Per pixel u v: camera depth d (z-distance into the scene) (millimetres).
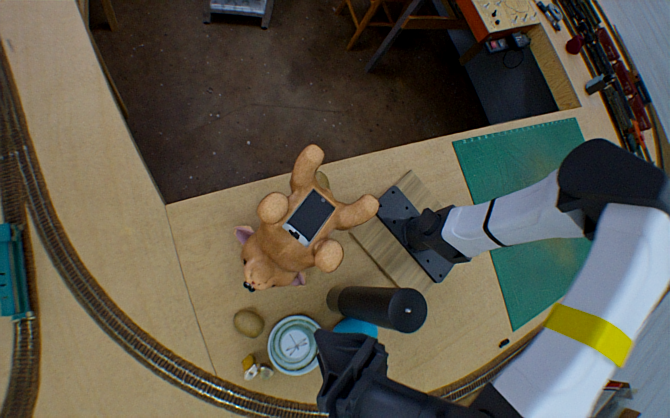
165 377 448
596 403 573
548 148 848
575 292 230
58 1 508
